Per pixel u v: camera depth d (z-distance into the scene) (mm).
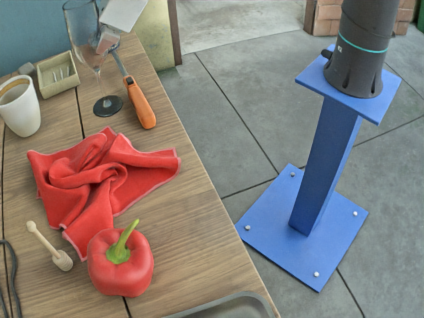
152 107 590
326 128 856
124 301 383
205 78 1918
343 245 1217
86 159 484
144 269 344
